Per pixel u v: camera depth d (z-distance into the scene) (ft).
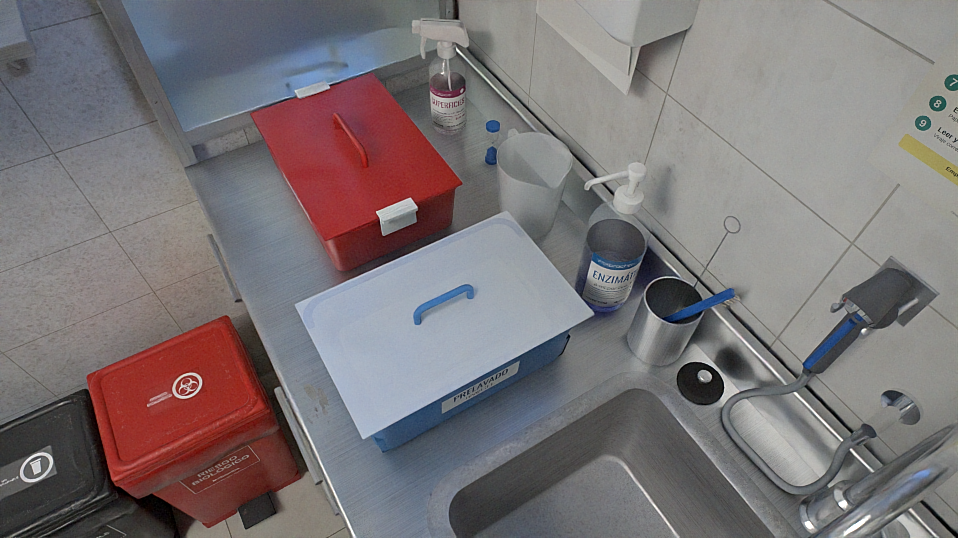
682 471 2.936
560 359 2.990
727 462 2.689
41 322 4.063
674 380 2.931
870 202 2.043
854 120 1.973
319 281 3.247
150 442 4.060
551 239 3.445
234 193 3.620
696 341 3.037
